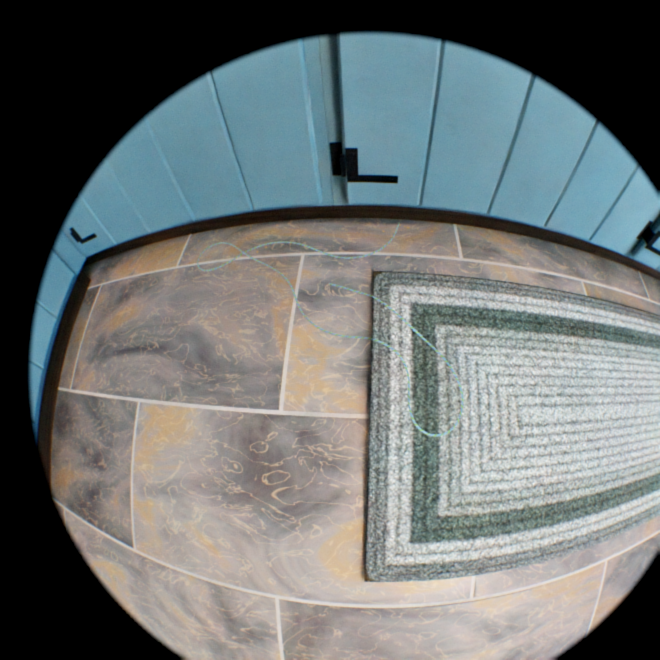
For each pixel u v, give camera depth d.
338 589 0.384
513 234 0.599
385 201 0.453
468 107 0.263
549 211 0.416
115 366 0.498
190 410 0.472
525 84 0.199
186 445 0.452
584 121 0.217
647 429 0.446
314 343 0.510
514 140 0.300
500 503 0.420
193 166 0.340
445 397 0.474
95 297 0.563
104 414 0.464
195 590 0.366
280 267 0.561
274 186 0.414
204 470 0.440
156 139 0.264
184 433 0.459
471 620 0.358
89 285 0.580
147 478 0.429
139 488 0.422
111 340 0.518
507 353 0.498
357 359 0.501
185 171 0.345
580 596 0.350
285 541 0.409
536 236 0.593
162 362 0.500
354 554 0.404
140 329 0.525
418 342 0.502
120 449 0.443
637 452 0.432
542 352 0.500
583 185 0.335
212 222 0.581
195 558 0.388
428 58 0.196
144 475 0.430
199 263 0.575
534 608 0.355
